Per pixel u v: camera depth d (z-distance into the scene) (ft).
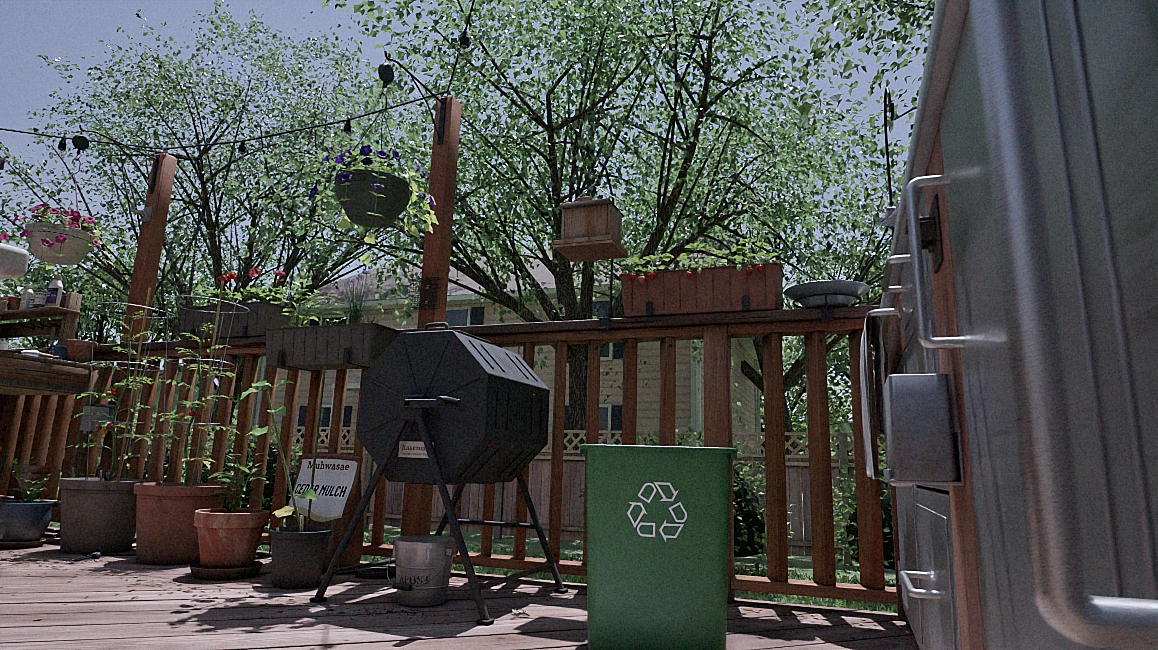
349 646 5.344
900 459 2.502
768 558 7.634
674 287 8.351
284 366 9.707
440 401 6.440
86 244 11.067
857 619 6.862
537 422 7.953
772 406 7.802
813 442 7.654
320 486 9.018
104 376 12.159
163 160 12.735
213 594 7.092
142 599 6.696
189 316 11.344
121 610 6.199
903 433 2.516
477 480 7.453
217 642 5.290
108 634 5.377
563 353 8.896
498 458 7.419
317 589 7.583
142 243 12.426
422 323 9.774
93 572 8.015
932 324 3.087
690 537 5.401
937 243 2.706
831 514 7.353
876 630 6.357
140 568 8.440
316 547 7.703
